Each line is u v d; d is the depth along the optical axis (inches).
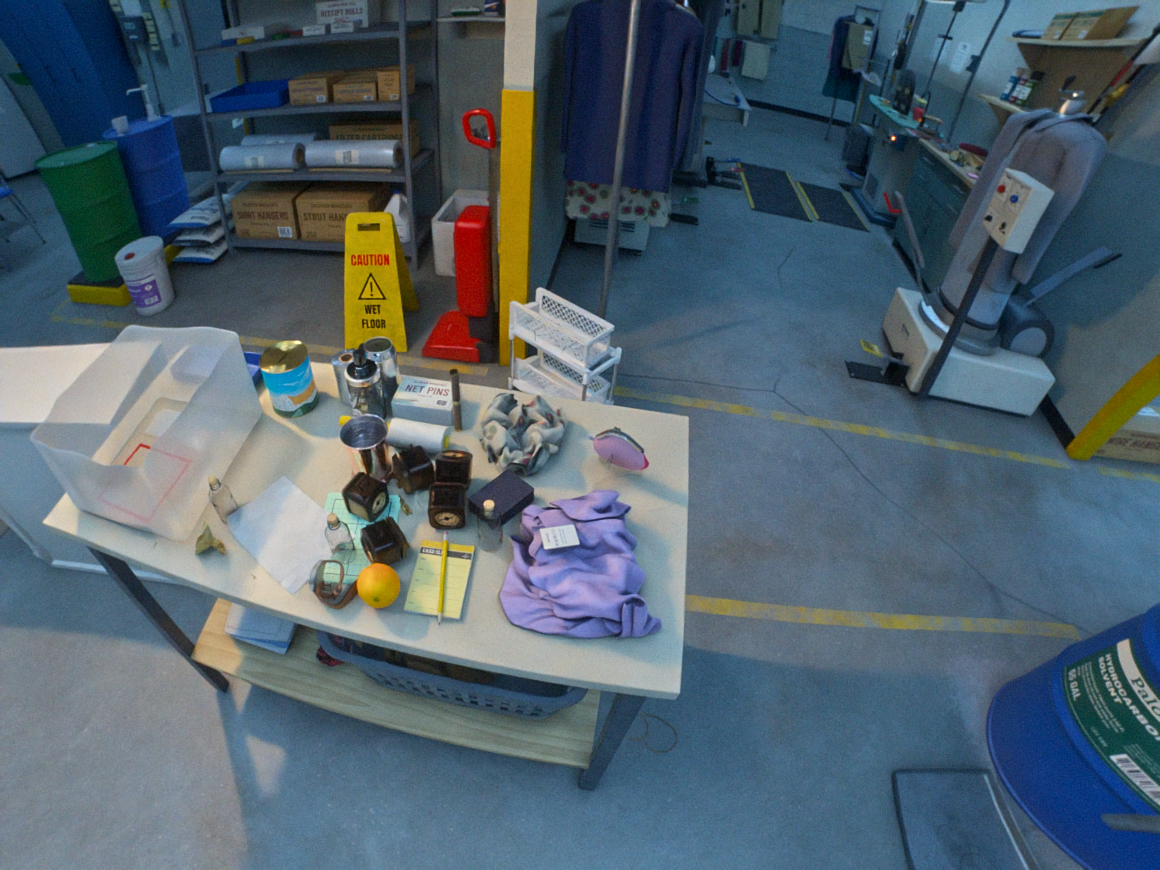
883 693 62.03
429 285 123.68
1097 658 46.32
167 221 129.61
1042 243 76.16
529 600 33.93
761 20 240.63
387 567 33.24
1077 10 104.68
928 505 84.74
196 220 122.97
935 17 157.43
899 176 160.64
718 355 110.32
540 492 40.77
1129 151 88.62
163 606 65.92
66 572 66.98
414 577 34.99
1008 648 65.12
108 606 64.37
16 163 189.98
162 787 49.32
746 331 116.87
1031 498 85.92
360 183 127.53
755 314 121.84
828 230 159.76
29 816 46.55
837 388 105.25
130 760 50.78
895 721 59.08
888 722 59.08
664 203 95.39
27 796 47.63
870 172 173.73
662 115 76.73
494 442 41.66
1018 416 102.35
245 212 125.35
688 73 71.64
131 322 112.53
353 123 118.01
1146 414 93.26
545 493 40.72
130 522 34.93
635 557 35.45
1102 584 72.50
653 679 31.17
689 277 131.35
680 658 32.14
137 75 174.52
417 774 55.08
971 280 84.95
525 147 77.71
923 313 103.84
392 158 112.45
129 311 115.80
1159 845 42.25
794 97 266.46
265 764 53.41
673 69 71.76
